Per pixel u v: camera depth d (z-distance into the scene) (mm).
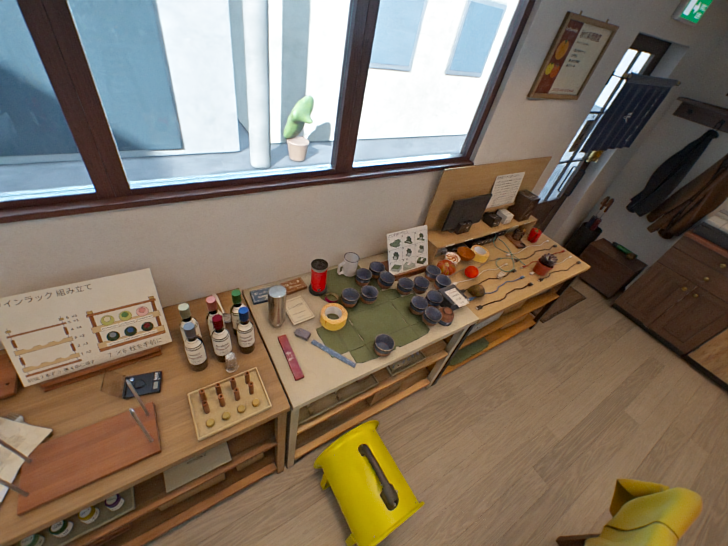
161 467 953
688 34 2179
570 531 1712
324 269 1490
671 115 2814
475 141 1786
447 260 1933
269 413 1120
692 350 2778
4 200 895
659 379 2624
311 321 1471
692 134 2734
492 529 1657
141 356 1181
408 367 1763
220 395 1074
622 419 2281
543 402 2269
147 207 1074
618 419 2275
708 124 2629
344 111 1255
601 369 2593
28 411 998
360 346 1414
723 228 2447
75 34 764
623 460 2058
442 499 1716
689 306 2693
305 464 1724
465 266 2027
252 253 1435
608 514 1806
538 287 1999
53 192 957
